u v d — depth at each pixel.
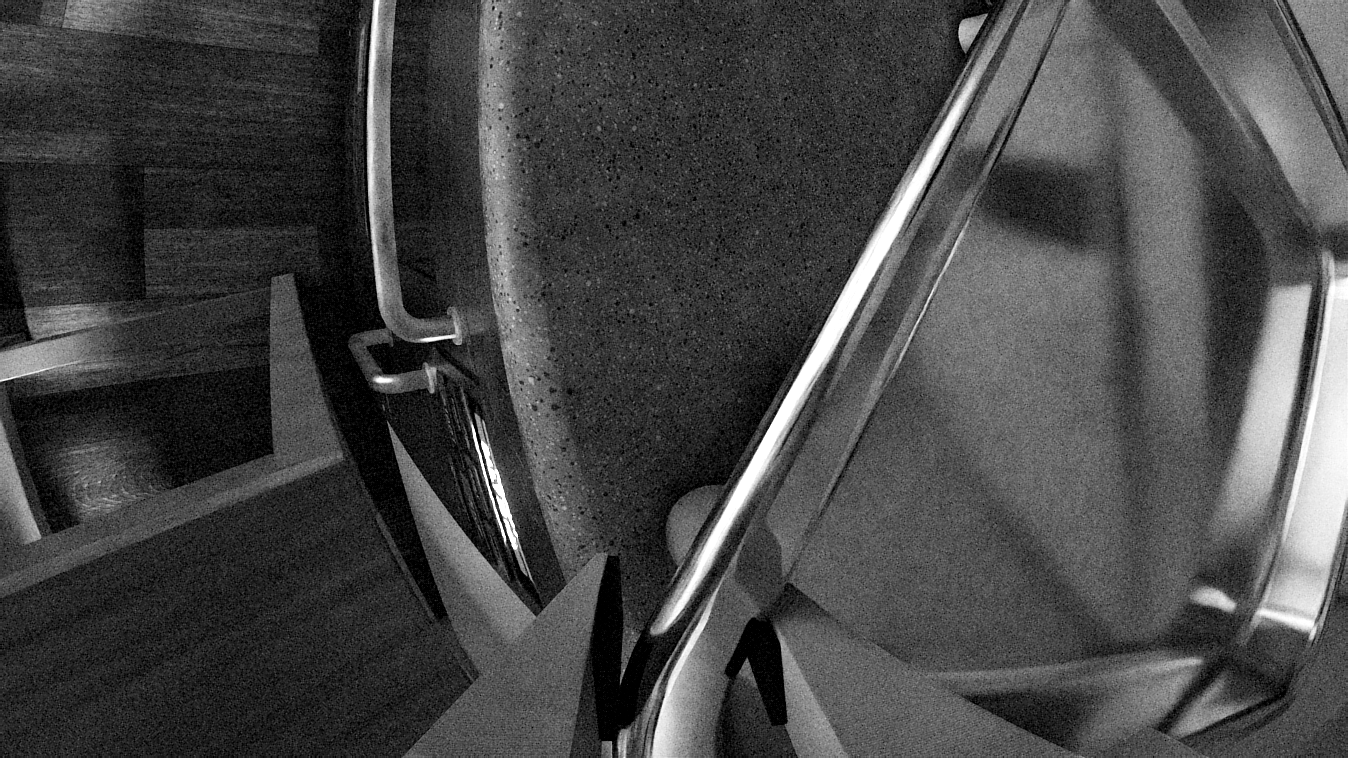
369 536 0.117
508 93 0.213
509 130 0.209
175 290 0.298
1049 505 0.122
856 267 0.071
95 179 0.240
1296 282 0.261
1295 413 0.239
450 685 0.105
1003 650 0.098
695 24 0.323
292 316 0.288
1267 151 0.252
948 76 0.592
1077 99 0.166
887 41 0.508
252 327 0.376
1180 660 0.136
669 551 0.183
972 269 0.126
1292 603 0.171
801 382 0.060
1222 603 0.165
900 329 0.069
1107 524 0.134
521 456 0.201
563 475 0.172
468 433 0.248
